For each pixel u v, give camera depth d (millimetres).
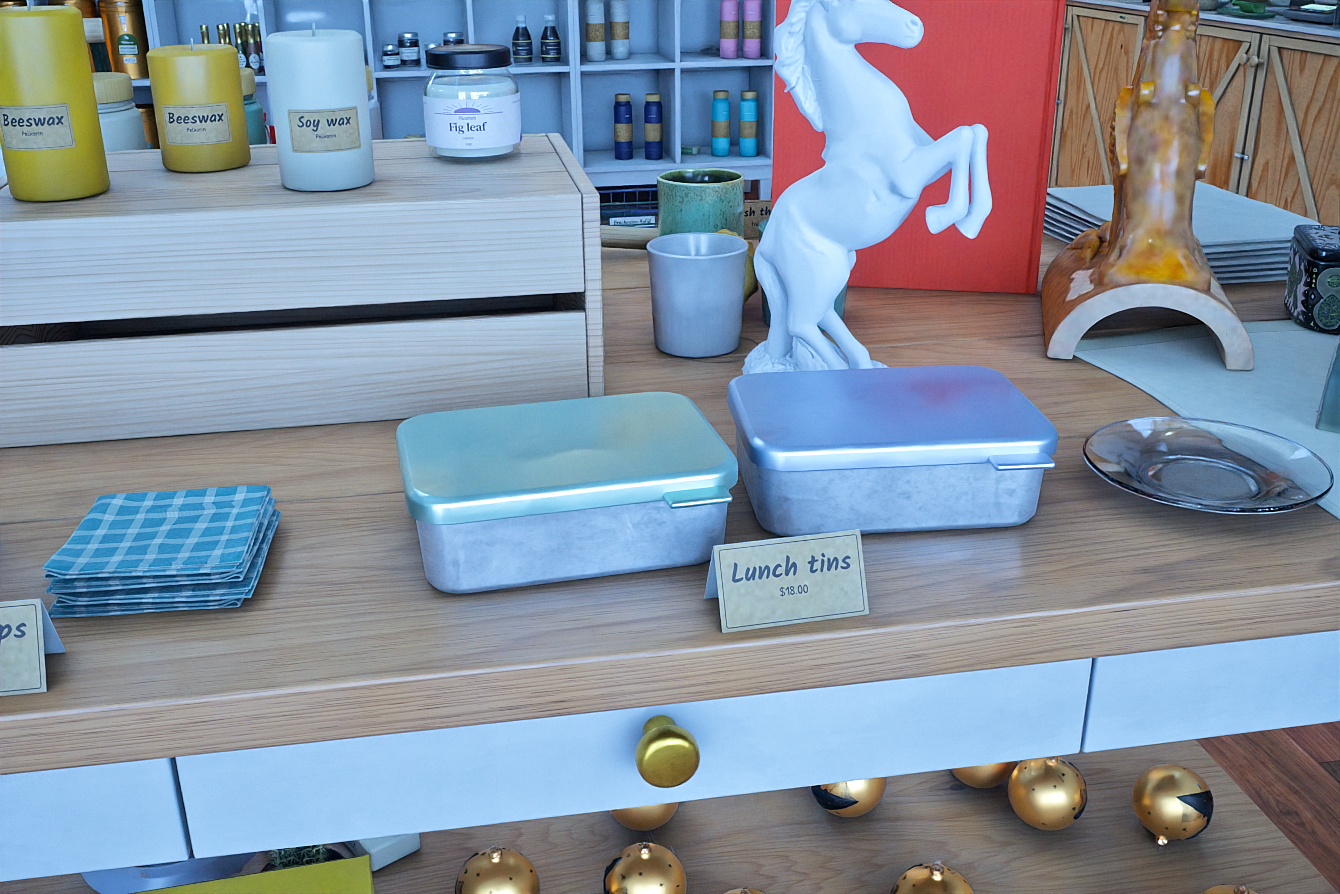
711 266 975
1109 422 873
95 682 590
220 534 676
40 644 584
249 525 684
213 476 806
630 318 1107
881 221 834
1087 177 4864
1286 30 3647
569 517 654
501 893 1201
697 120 5302
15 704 574
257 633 629
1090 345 1022
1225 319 951
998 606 646
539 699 610
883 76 821
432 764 681
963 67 1102
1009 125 1113
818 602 635
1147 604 651
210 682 589
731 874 1310
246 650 615
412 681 594
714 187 1147
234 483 796
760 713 705
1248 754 1811
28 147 840
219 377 859
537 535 654
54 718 571
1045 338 1028
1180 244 969
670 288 988
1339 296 1027
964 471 705
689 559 683
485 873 1210
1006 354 1008
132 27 4511
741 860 1329
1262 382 941
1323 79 3528
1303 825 1669
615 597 659
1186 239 972
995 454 698
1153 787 1325
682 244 1042
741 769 717
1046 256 1288
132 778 656
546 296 1137
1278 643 752
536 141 1058
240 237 828
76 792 653
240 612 648
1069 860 1322
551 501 644
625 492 652
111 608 649
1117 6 4515
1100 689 742
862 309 1125
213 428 872
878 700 715
